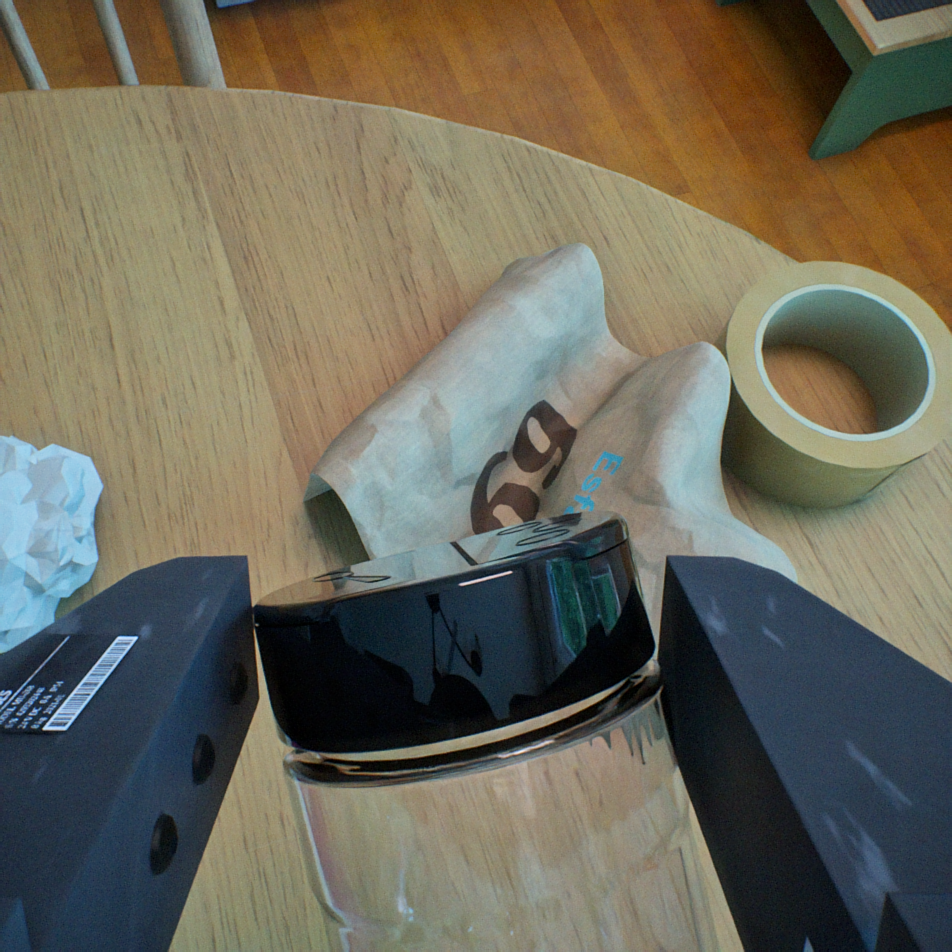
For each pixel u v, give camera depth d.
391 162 0.502
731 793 0.104
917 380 0.424
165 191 0.485
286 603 0.122
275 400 0.442
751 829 0.097
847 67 1.605
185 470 0.425
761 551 0.366
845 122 1.450
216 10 1.563
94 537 0.395
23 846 0.080
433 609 0.111
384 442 0.376
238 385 0.444
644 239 0.493
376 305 0.467
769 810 0.092
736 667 0.107
